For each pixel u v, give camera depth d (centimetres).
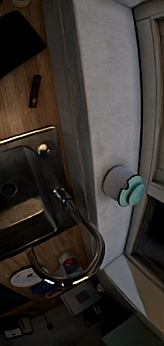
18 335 68.8
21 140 40.6
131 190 32.7
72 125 38.5
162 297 50.8
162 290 54.4
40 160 47.0
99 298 101.5
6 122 36.0
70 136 42.4
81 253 89.9
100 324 105.0
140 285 60.5
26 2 18.9
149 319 42.5
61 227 66.8
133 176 33.2
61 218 64.1
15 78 31.7
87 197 51.5
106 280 75.3
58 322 110.3
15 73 30.9
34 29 26.3
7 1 17.0
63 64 29.2
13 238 62.5
